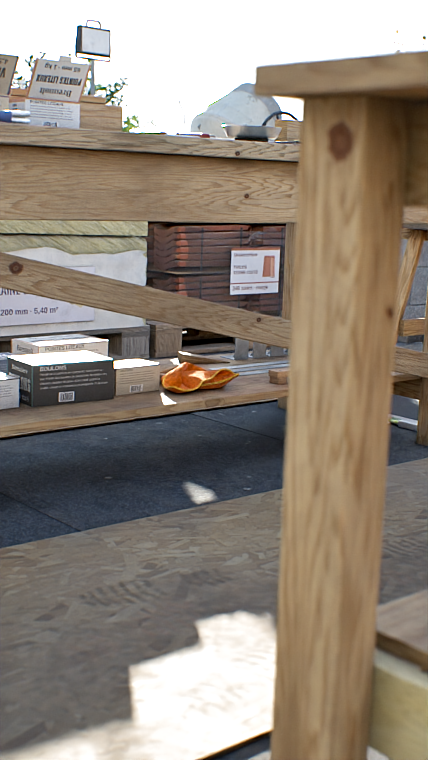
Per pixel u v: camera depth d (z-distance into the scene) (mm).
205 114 6560
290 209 2661
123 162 2317
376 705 1039
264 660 1677
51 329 4252
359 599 1003
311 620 1011
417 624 1088
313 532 998
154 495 2578
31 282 2164
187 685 1584
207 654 1691
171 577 2017
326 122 940
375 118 913
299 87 906
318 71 888
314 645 1010
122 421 3344
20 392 2524
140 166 2347
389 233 949
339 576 979
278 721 1060
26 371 2490
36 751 1387
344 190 931
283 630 1042
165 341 4641
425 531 2348
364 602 1009
